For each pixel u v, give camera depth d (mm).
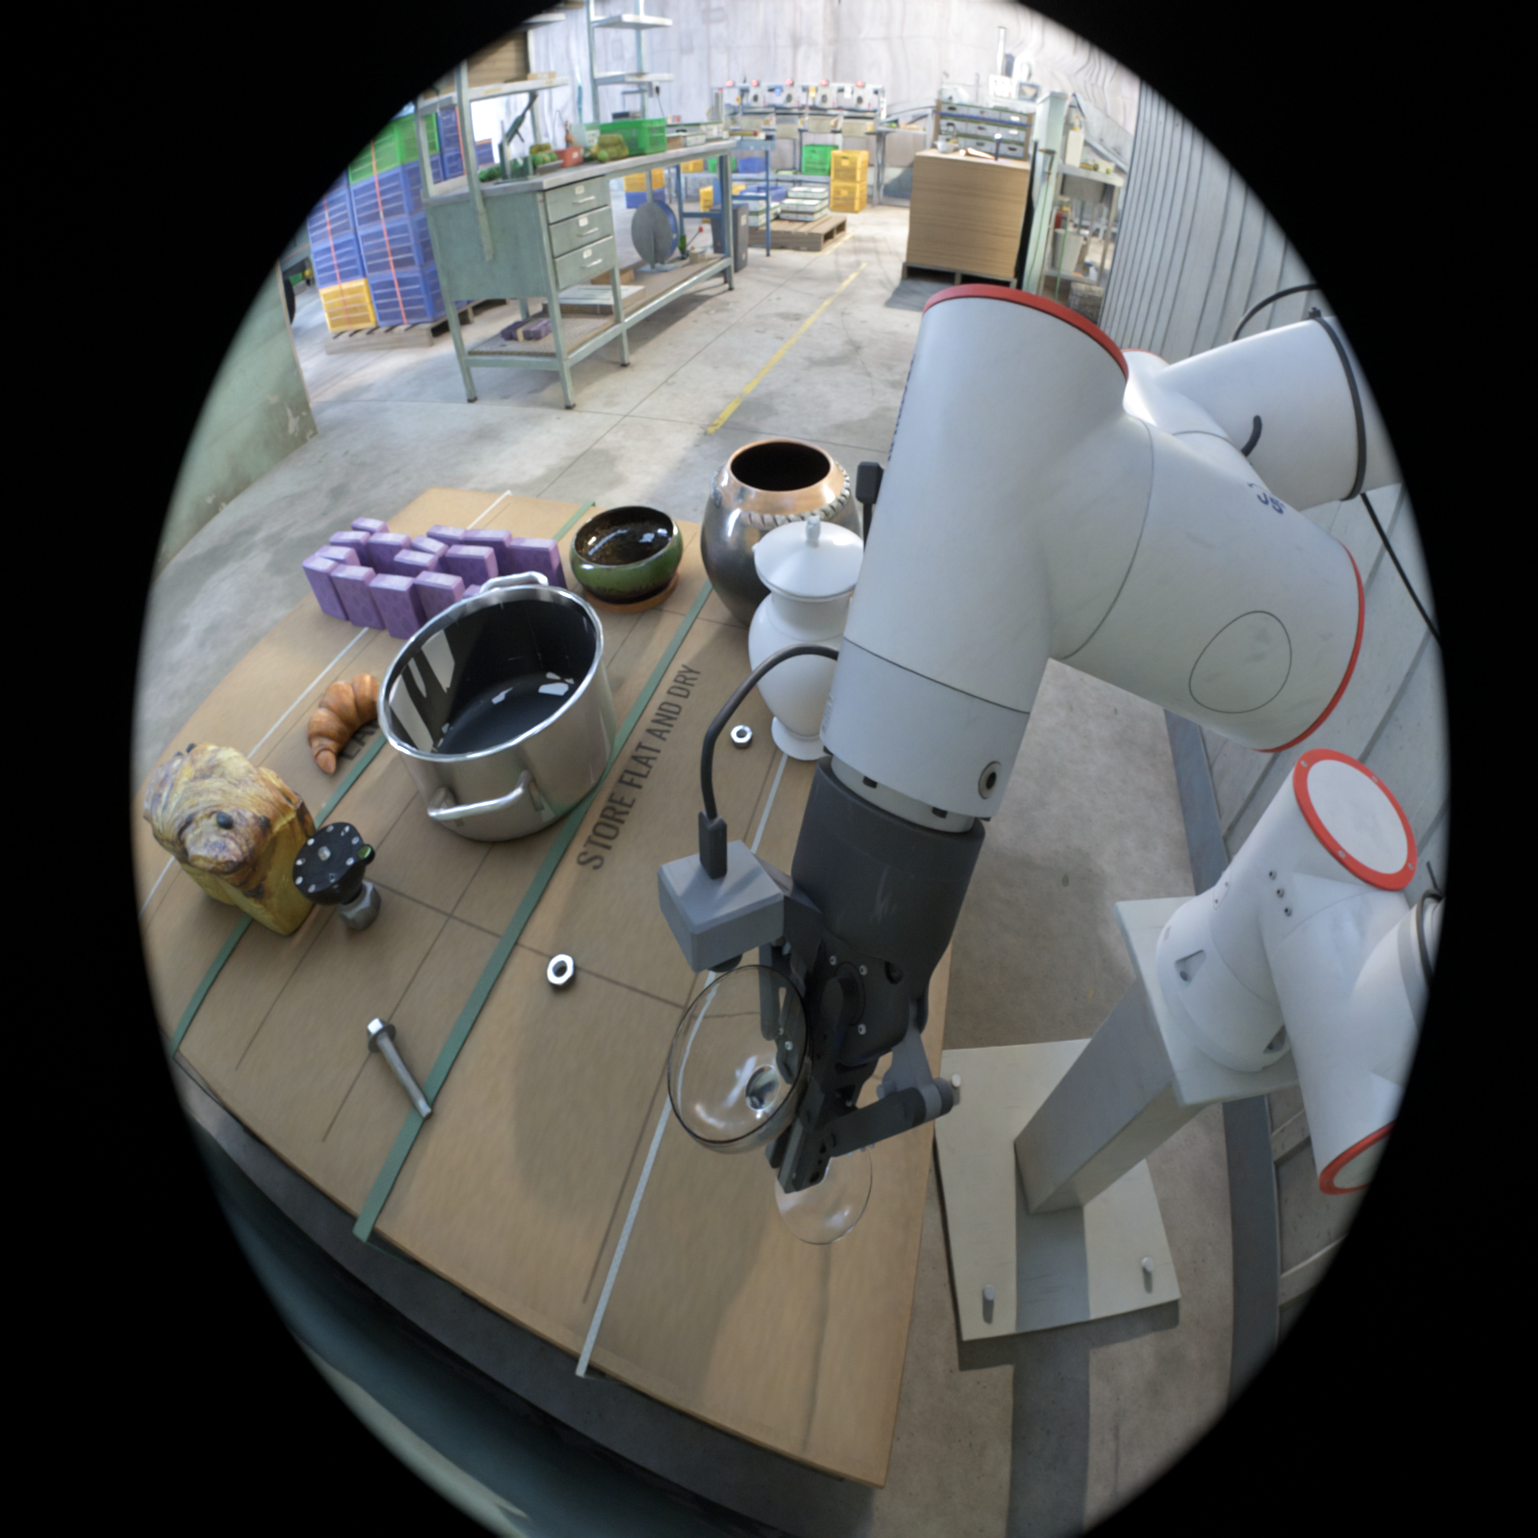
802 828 245
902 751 202
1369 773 411
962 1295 830
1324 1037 341
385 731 562
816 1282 410
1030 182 5280
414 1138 456
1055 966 1160
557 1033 516
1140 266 2420
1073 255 4399
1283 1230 740
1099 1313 804
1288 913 394
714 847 202
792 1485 702
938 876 216
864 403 2938
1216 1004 485
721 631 863
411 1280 824
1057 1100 805
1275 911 411
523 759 573
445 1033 512
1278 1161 796
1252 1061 479
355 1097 473
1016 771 1467
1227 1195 898
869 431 2718
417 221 3405
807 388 3061
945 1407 755
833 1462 346
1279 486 244
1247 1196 846
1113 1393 748
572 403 2900
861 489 222
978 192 4238
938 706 197
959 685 194
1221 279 1486
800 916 218
